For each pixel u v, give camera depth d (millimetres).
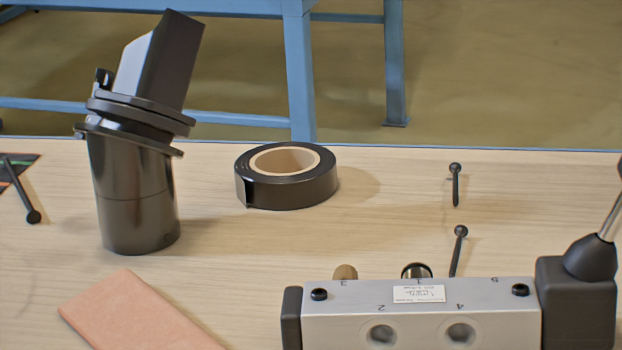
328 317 502
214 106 3293
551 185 668
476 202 653
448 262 589
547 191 660
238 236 631
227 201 673
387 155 723
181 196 684
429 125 3060
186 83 618
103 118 598
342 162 717
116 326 535
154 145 586
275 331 537
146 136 594
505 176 683
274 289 574
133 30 4061
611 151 711
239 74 3544
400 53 2985
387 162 713
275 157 696
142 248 614
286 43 2234
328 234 626
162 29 594
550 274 500
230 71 3576
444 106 3184
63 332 548
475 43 3692
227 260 605
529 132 2974
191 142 768
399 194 668
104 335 531
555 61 3482
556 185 667
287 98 3319
